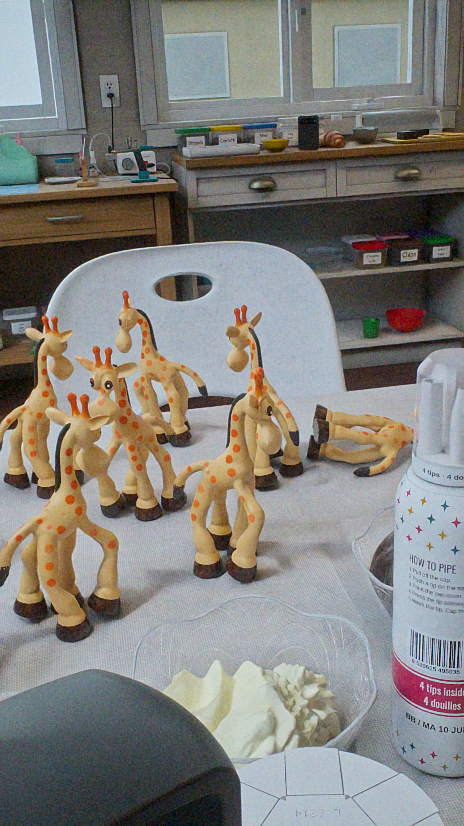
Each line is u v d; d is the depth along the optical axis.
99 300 1.323
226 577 0.609
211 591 0.593
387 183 3.101
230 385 1.353
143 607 0.579
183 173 3.013
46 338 0.738
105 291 1.327
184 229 3.171
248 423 0.748
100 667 0.520
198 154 2.946
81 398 0.535
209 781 0.082
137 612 0.573
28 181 3.030
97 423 0.536
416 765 0.426
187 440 0.835
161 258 1.350
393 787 0.304
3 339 3.197
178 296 3.540
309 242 3.532
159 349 1.349
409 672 0.410
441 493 0.372
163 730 0.086
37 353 0.735
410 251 3.248
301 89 3.443
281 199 3.052
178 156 3.113
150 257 1.346
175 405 0.830
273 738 0.400
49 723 0.086
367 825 0.289
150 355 0.830
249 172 2.998
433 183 3.132
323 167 3.039
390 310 3.490
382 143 3.167
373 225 3.556
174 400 0.828
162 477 0.705
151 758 0.082
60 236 2.822
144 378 0.834
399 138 3.107
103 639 0.547
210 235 3.448
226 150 2.962
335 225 3.527
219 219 3.432
